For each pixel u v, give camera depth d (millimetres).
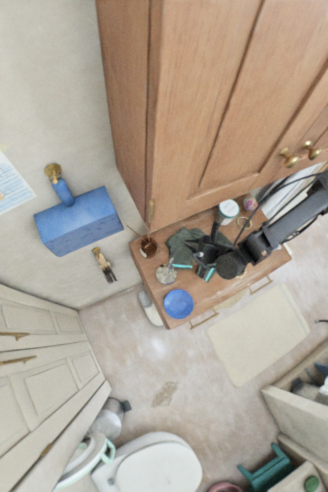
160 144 219
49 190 429
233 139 270
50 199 453
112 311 1567
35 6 161
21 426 408
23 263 624
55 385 682
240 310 1619
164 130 203
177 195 336
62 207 478
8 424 373
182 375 1434
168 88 161
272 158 367
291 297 1674
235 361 1475
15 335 533
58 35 200
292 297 1679
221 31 128
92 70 260
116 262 1012
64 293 1058
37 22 176
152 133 209
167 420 1312
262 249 526
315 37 157
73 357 1006
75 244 601
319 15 135
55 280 860
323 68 205
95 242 738
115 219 550
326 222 1978
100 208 492
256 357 1492
